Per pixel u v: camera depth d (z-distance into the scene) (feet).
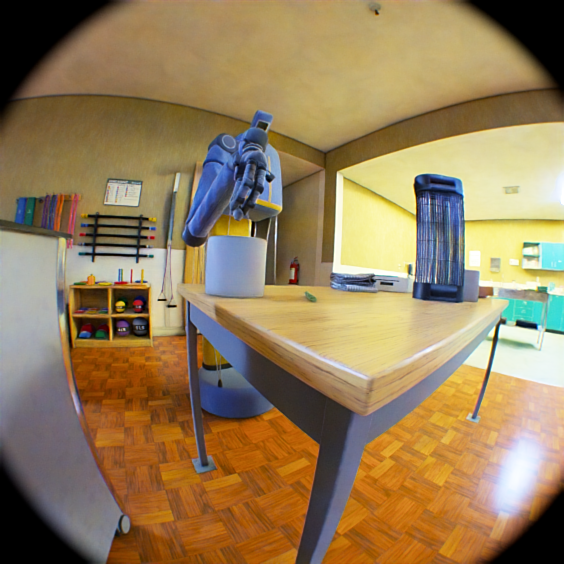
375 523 1.615
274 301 1.370
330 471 0.563
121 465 2.030
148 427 3.035
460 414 3.617
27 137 3.746
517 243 12.964
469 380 5.141
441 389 4.864
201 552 1.162
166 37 3.610
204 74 5.772
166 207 7.928
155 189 7.570
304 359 0.528
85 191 5.967
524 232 12.313
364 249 14.624
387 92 6.278
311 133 10.136
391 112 7.454
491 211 13.176
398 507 1.791
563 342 7.087
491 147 6.266
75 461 0.887
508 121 4.153
